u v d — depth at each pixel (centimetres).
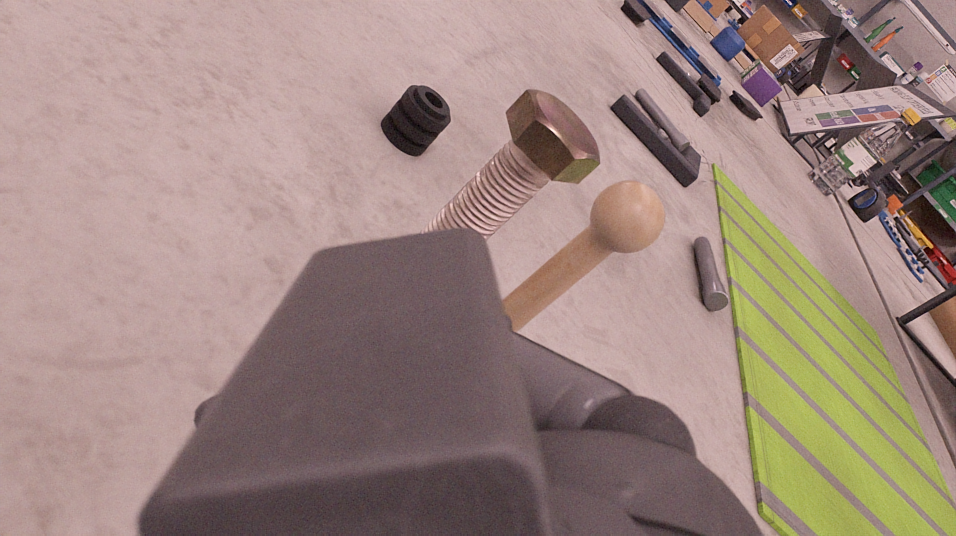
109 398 14.1
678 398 32.3
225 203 20.0
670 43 114.9
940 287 193.3
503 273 28.5
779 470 34.3
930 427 66.9
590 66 63.2
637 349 32.6
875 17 540.6
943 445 66.0
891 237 176.9
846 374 55.7
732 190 70.6
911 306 117.4
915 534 42.7
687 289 42.8
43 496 12.2
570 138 16.3
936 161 565.2
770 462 34.2
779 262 64.5
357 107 28.9
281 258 20.2
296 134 24.7
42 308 14.3
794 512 32.5
